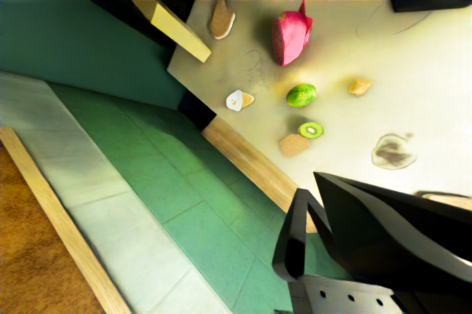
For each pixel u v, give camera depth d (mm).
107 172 419
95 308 231
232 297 367
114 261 291
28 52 454
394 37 217
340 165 319
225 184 731
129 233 340
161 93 862
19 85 463
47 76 533
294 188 693
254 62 339
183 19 1123
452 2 178
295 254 62
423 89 220
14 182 284
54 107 478
